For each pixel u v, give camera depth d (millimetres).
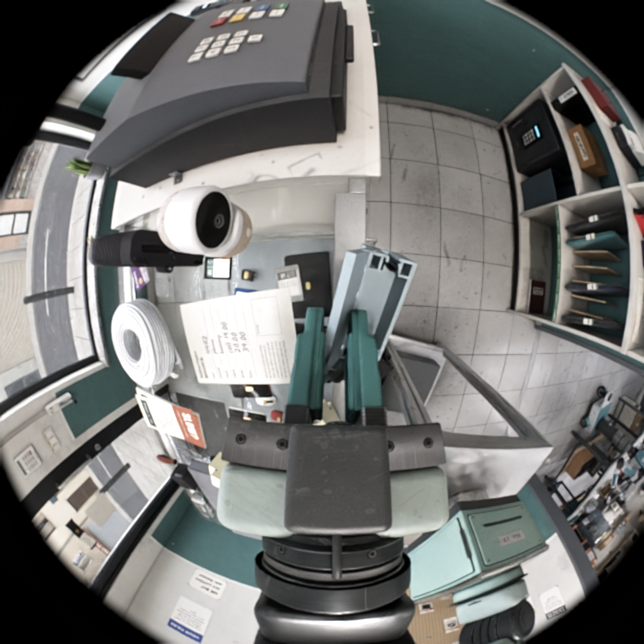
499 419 1378
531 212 837
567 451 1469
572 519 813
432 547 280
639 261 232
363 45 175
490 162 964
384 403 1108
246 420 83
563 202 571
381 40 384
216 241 201
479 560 166
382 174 1063
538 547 144
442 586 177
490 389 666
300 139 231
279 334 316
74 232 1225
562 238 650
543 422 1373
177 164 227
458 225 1099
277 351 323
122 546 420
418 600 185
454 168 1010
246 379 339
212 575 743
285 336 316
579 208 533
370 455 59
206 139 188
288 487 51
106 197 677
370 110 227
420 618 466
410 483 69
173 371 344
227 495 61
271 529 55
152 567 523
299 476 54
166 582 455
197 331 326
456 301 1204
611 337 479
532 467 350
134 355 312
